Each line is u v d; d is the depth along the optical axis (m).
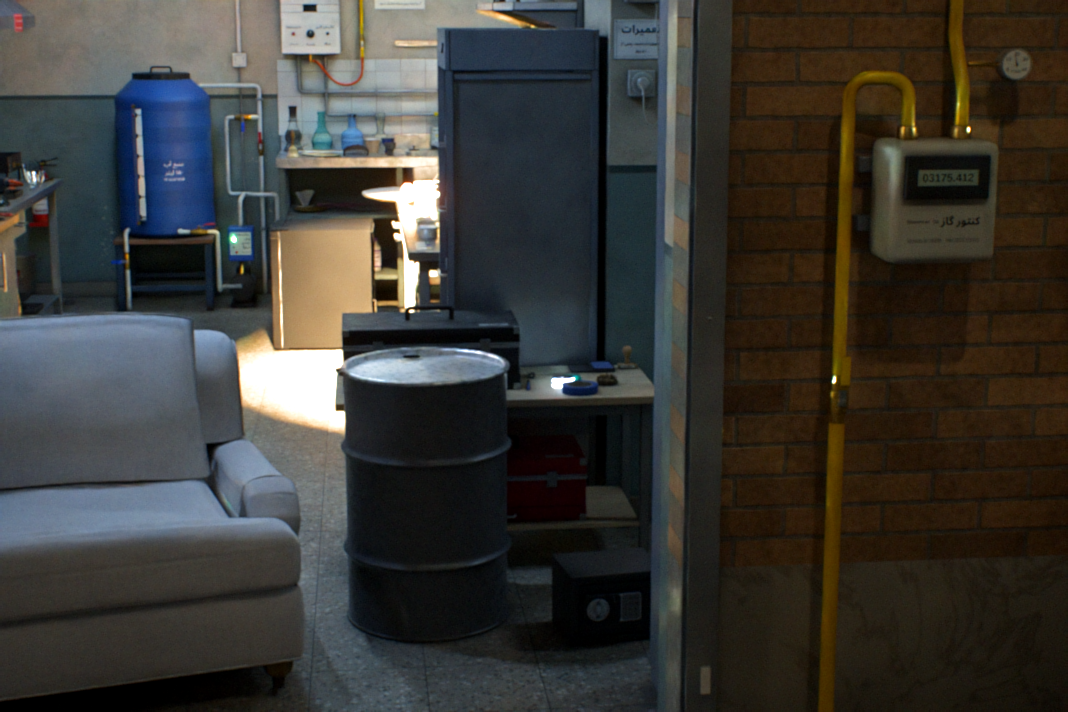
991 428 3.497
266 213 10.037
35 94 9.751
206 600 4.025
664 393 3.636
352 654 4.453
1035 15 3.329
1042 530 3.556
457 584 4.528
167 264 10.034
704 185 3.254
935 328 3.439
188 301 9.852
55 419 4.290
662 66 3.932
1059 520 3.556
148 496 4.258
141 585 3.922
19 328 4.379
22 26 8.509
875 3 3.289
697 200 3.258
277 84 9.891
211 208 9.633
